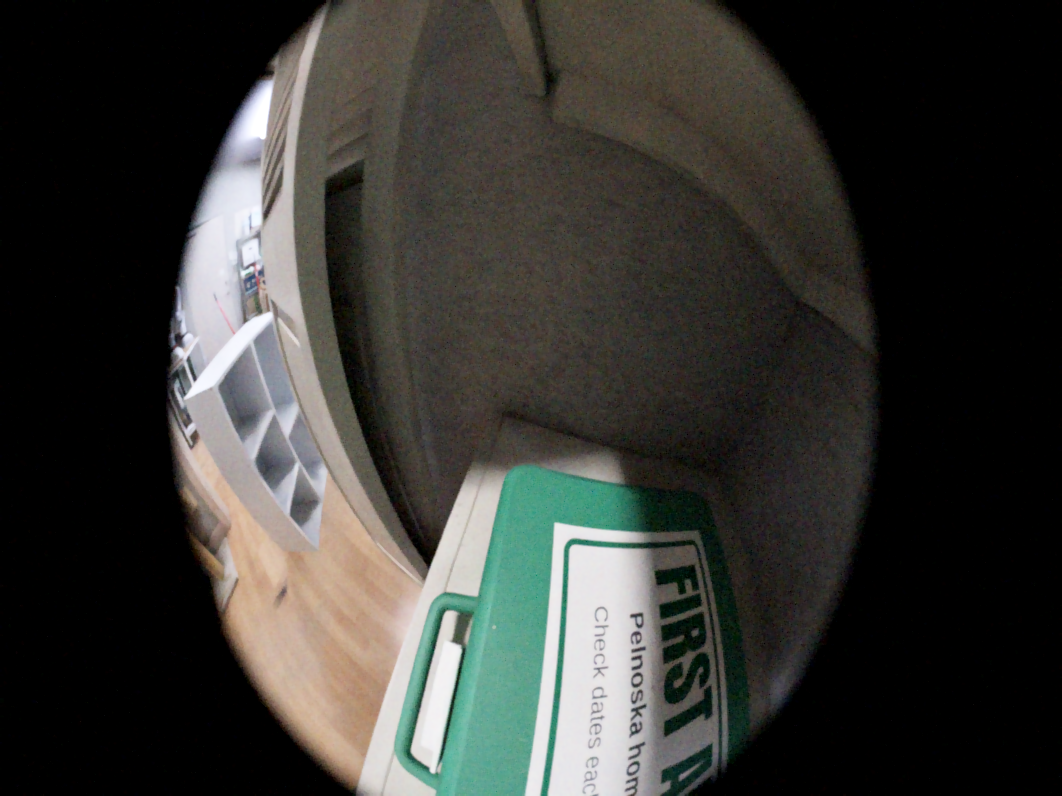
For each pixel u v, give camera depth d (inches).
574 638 2.21
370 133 4.04
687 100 2.19
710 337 6.86
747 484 6.93
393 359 8.92
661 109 3.17
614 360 8.58
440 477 15.55
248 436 9.83
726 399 7.73
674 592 2.60
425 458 13.49
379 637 16.26
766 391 6.50
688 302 6.62
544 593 2.75
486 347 9.62
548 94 4.38
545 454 9.56
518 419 10.89
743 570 4.71
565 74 3.43
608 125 4.10
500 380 10.24
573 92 3.76
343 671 8.95
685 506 4.15
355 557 23.39
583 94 3.72
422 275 8.60
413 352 10.66
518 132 5.33
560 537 3.52
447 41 3.01
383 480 15.04
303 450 28.02
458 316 9.21
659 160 4.50
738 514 7.02
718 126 2.14
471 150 5.85
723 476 9.33
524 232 7.12
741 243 4.57
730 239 4.77
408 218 7.42
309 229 2.77
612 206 5.99
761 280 4.69
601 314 7.88
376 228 6.09
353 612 16.80
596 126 4.34
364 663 11.98
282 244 2.79
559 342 8.80
